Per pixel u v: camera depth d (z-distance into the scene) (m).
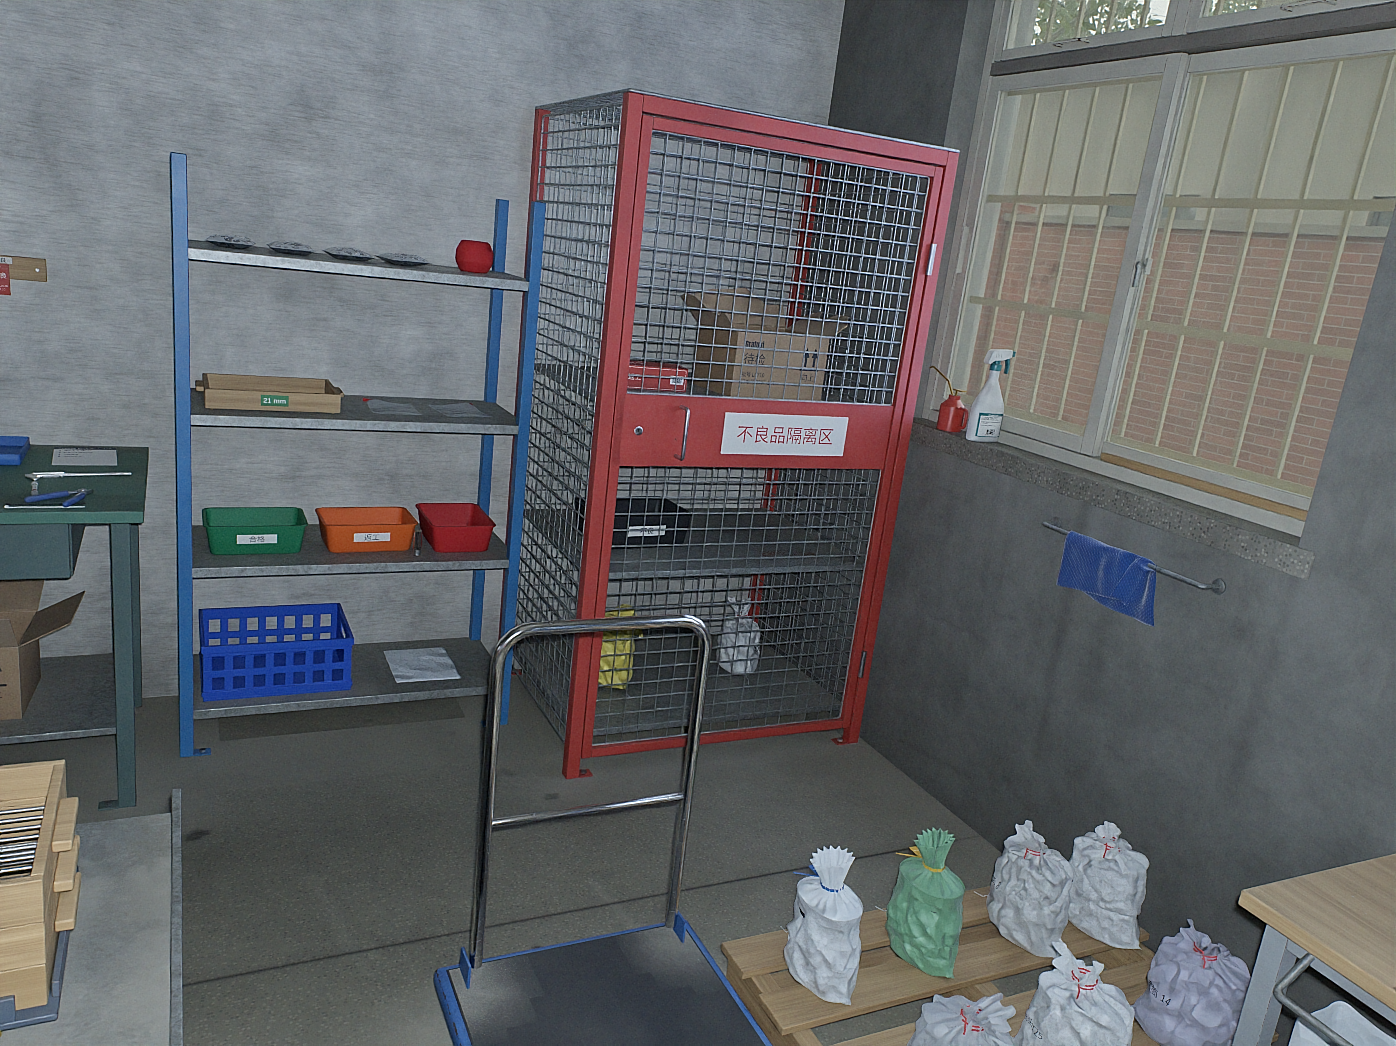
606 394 2.802
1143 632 2.538
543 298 3.441
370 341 3.270
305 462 3.290
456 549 3.228
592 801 2.993
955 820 3.132
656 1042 1.901
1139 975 2.319
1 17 2.673
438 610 3.619
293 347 3.180
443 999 1.958
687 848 2.819
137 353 3.008
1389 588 2.029
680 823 2.112
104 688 2.954
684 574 3.139
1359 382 2.075
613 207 2.703
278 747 3.082
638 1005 1.986
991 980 2.444
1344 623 2.106
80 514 2.434
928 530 3.256
